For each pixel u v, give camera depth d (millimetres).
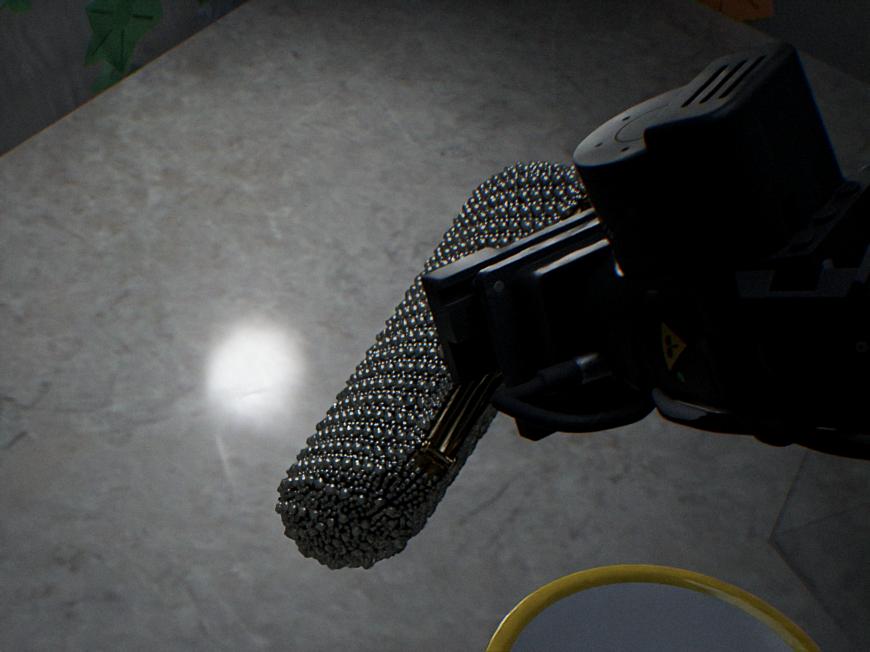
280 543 1245
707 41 1616
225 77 1550
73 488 1265
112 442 1293
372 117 1528
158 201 1450
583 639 1177
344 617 1209
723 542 1266
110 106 1519
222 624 1201
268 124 1515
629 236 650
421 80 1561
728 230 624
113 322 1365
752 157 610
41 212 1435
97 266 1401
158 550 1236
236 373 1340
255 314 1378
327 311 1384
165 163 1479
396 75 1564
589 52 1597
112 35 1497
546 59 1588
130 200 1449
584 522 1270
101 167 1472
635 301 695
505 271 732
